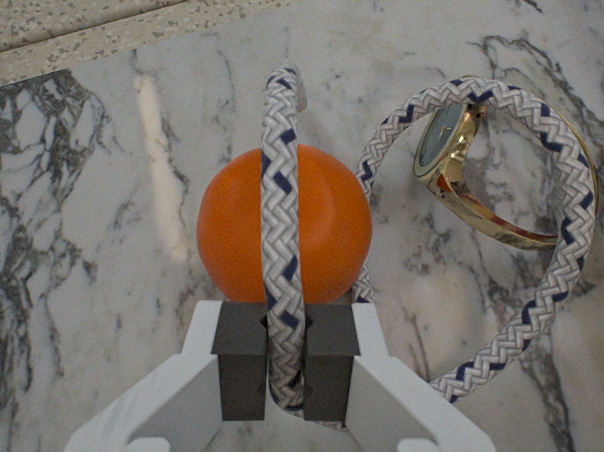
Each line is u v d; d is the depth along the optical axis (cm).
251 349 7.6
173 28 19.2
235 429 13.2
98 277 15.1
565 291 10.9
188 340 7.7
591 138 16.3
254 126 17.1
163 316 14.5
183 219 15.7
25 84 18.3
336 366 7.7
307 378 7.9
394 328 14.1
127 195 16.2
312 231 11.4
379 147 14.2
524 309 11.3
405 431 6.7
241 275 11.4
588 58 17.6
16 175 16.7
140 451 5.7
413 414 6.5
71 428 13.4
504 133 16.5
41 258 15.4
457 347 13.8
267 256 7.9
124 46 18.9
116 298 14.8
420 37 18.4
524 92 11.4
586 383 13.3
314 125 17.0
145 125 17.3
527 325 11.1
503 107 11.7
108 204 16.1
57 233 15.7
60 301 14.8
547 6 18.7
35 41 19.6
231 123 17.2
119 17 19.9
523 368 13.5
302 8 19.2
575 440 12.7
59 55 18.9
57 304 14.8
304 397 8.4
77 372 13.9
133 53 18.6
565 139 10.8
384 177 16.0
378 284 14.6
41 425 13.4
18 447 13.2
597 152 16.1
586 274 14.5
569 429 12.8
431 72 17.7
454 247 15.0
